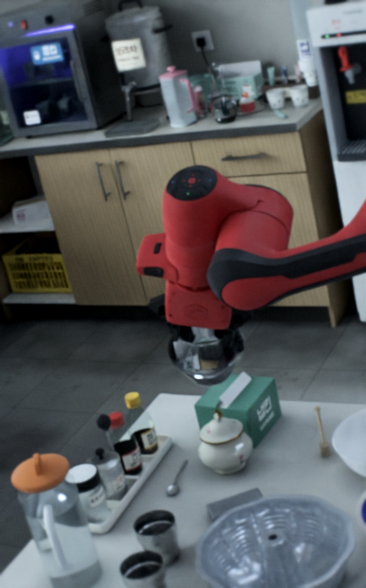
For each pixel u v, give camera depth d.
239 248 1.257
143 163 4.042
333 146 3.640
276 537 1.489
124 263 4.324
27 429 3.785
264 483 1.798
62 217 4.365
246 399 1.919
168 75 3.879
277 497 1.578
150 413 2.136
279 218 1.301
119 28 3.983
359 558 1.541
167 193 1.300
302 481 1.776
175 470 1.905
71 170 4.225
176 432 2.038
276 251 1.269
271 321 4.194
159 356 4.124
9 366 4.363
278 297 1.266
